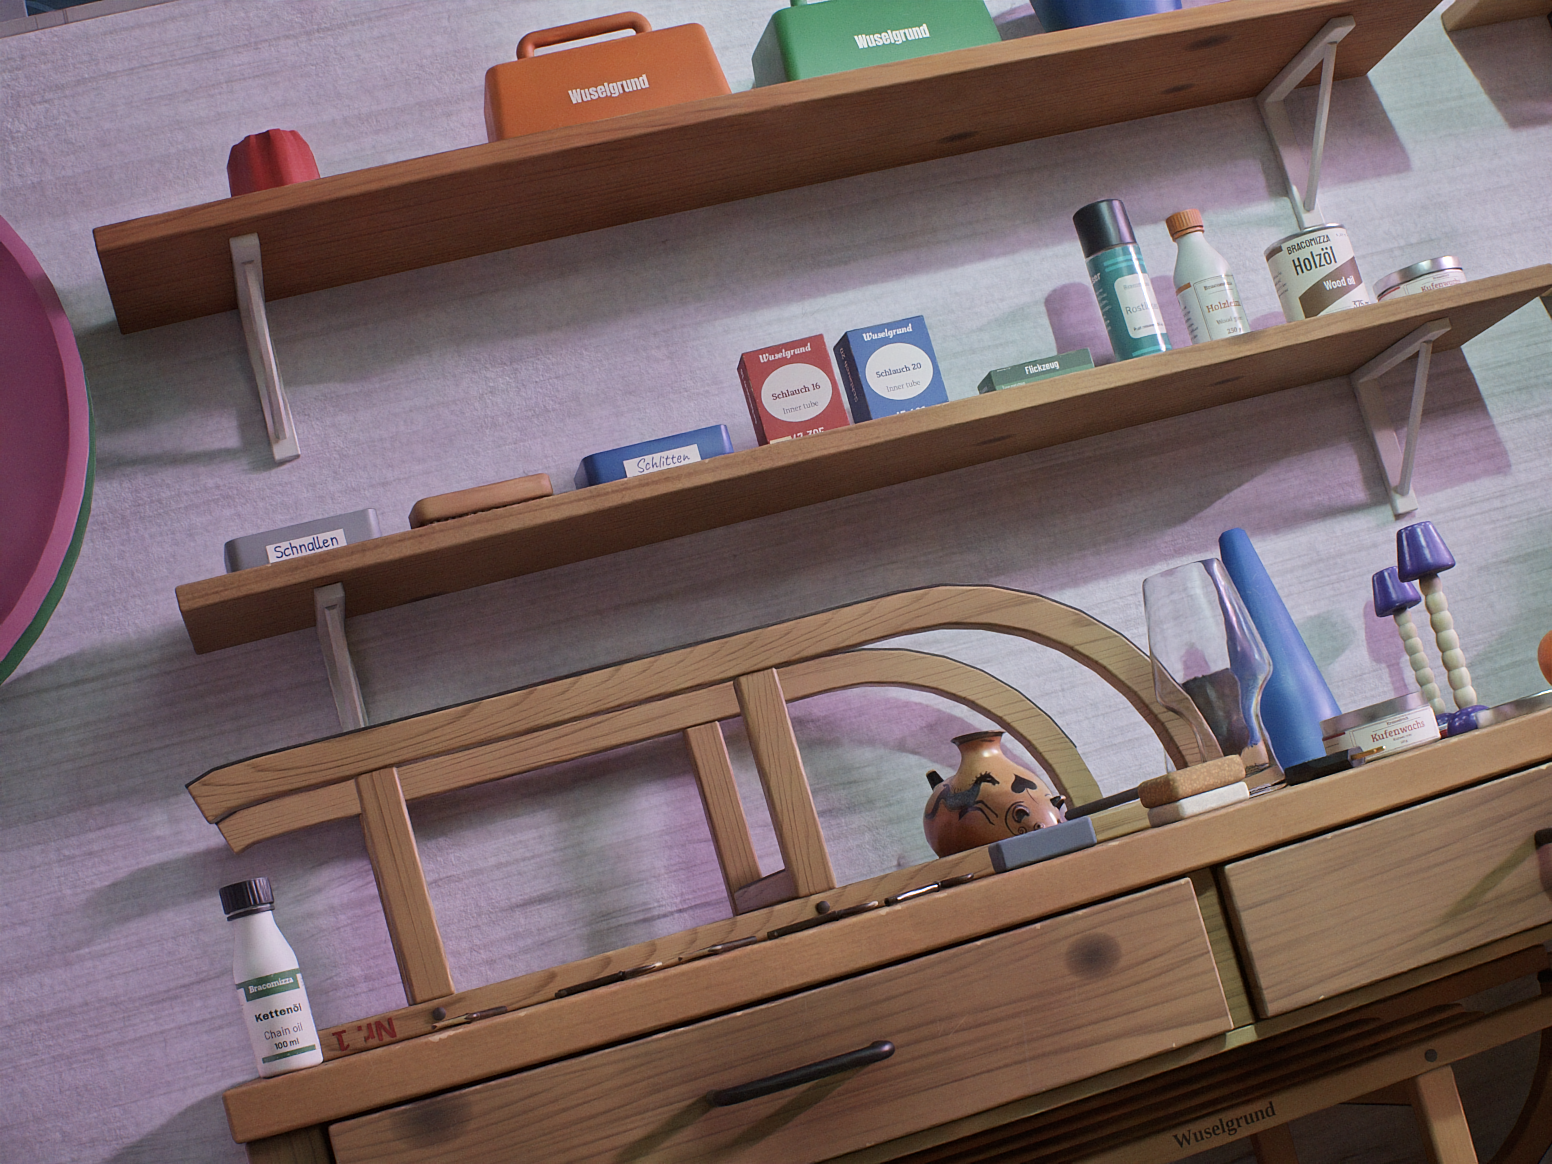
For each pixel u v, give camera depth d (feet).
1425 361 7.001
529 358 6.936
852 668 6.703
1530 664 7.352
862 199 7.240
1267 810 5.067
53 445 6.144
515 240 6.924
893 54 6.747
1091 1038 4.897
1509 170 7.713
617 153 6.431
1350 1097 5.329
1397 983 5.106
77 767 6.447
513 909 6.599
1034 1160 5.448
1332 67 7.118
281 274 6.608
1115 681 5.823
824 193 7.220
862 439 6.350
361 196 6.181
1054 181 7.376
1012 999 4.883
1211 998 4.964
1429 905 5.101
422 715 5.503
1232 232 7.460
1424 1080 5.375
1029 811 6.192
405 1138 4.593
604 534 6.523
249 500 6.693
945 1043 4.837
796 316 7.120
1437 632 5.813
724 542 6.933
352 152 6.963
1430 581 5.816
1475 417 7.493
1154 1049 4.918
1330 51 7.076
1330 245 6.966
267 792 5.389
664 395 6.991
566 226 6.932
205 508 6.664
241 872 6.476
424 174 6.203
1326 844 5.084
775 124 6.564
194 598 5.926
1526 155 7.739
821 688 6.676
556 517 6.148
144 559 6.601
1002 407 6.446
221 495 6.681
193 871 6.451
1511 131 7.747
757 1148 4.720
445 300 6.924
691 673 5.618
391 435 6.811
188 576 6.616
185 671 6.560
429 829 6.600
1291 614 7.228
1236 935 5.047
